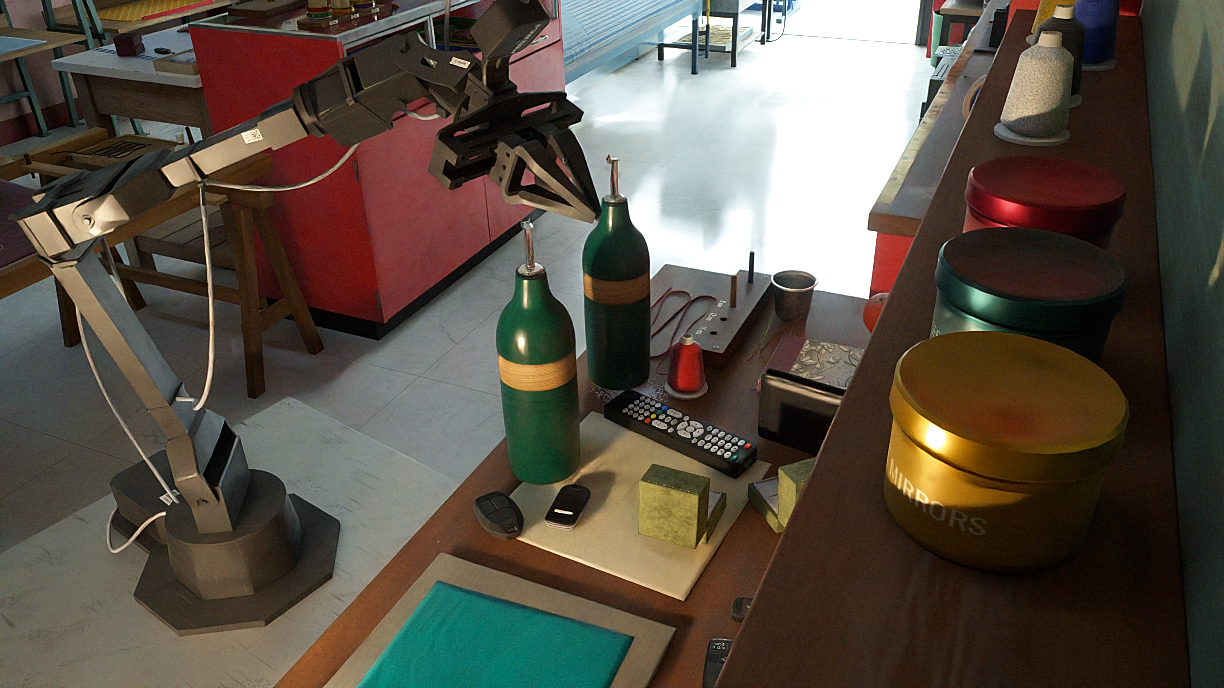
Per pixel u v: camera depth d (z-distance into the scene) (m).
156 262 3.384
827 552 0.339
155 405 0.928
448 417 2.517
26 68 4.517
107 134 2.756
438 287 3.115
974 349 0.352
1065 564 0.331
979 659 0.297
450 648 0.835
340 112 0.808
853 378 0.437
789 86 5.140
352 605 0.890
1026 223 0.473
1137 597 0.317
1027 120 0.699
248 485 1.048
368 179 2.605
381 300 2.763
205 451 0.958
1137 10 1.112
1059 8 0.760
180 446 0.943
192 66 2.664
